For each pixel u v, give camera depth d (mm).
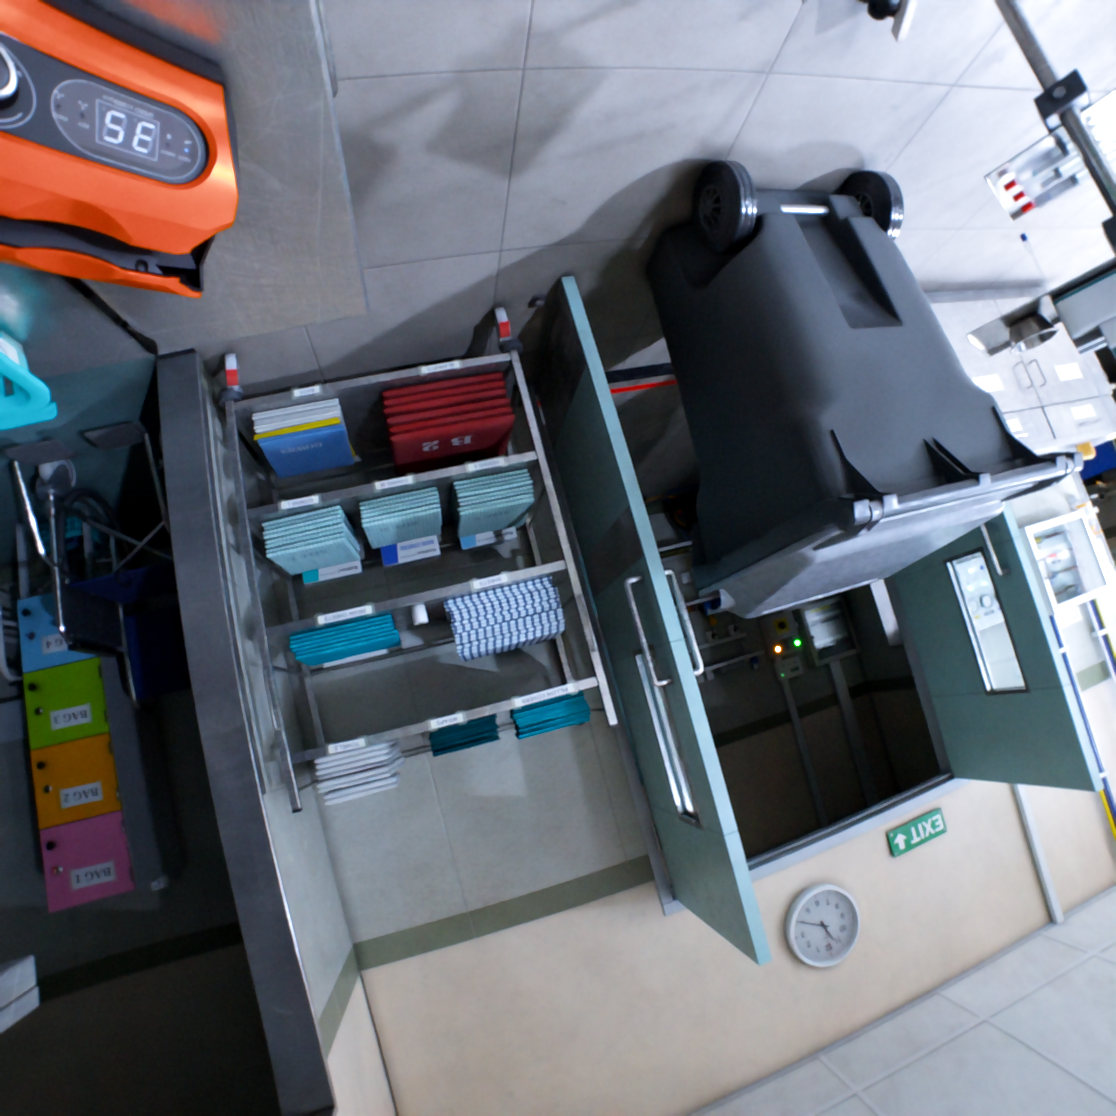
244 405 1825
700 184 1649
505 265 1843
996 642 2795
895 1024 2220
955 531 1717
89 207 273
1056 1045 1881
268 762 1679
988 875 2515
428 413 1986
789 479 1489
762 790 4848
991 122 1662
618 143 1474
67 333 453
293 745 1990
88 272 308
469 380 2041
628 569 1960
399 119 1240
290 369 2030
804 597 1930
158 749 2663
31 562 2780
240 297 485
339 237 458
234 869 1472
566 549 1907
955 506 1485
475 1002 2039
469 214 1590
